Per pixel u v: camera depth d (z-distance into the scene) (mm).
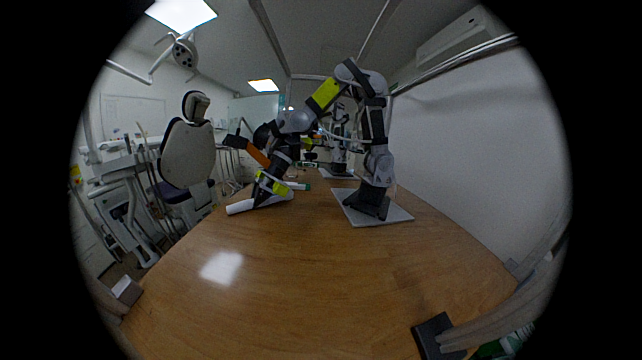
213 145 688
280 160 245
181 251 113
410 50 640
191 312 55
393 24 398
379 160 256
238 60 1005
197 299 70
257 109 2169
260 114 2232
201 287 84
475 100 149
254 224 216
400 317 82
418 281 121
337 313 94
